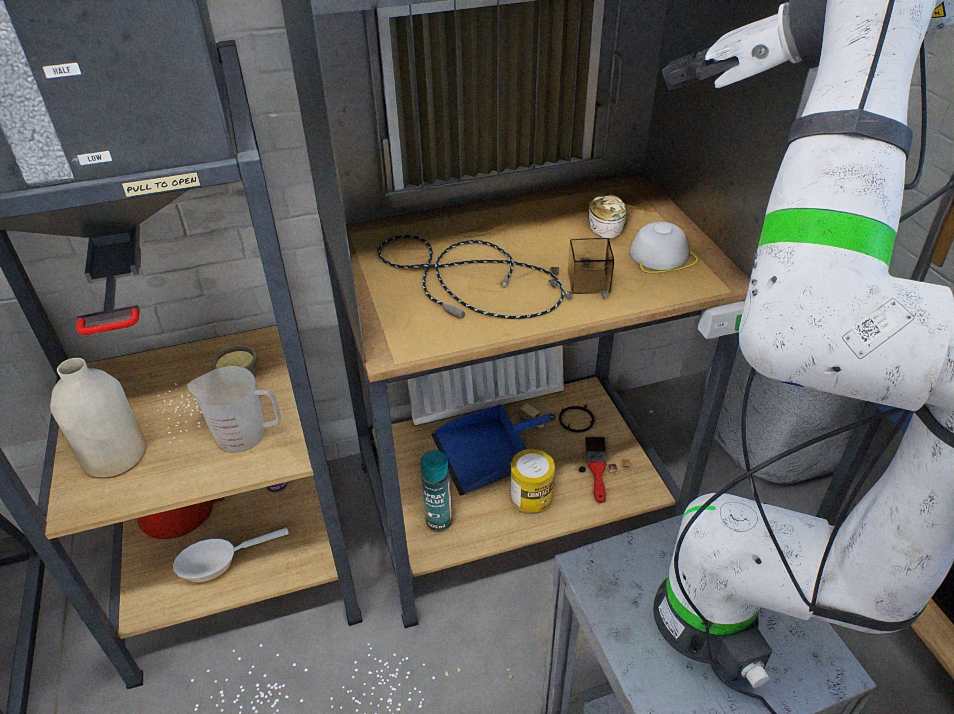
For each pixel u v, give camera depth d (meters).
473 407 2.237
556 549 2.098
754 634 1.091
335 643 1.902
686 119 1.632
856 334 0.712
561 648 1.411
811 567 0.977
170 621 1.761
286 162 1.712
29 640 1.886
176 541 1.925
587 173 1.776
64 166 1.052
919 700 1.776
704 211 1.640
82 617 1.614
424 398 2.193
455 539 1.917
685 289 1.508
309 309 1.978
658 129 1.755
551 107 1.667
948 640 1.697
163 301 1.837
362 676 1.838
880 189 0.726
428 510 1.890
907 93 0.756
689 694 1.098
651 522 2.160
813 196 0.737
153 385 1.737
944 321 0.696
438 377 2.162
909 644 1.879
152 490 1.510
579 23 1.531
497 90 1.569
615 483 2.043
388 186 1.646
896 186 0.736
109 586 2.032
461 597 1.992
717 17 1.454
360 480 2.289
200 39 0.999
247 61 1.553
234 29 1.508
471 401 2.237
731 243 1.568
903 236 2.275
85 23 0.949
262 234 1.184
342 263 1.368
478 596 1.994
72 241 1.678
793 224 0.745
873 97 0.738
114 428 1.467
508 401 2.264
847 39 0.760
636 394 2.546
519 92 1.620
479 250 1.621
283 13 1.481
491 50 1.548
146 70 1.003
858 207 0.722
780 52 0.966
